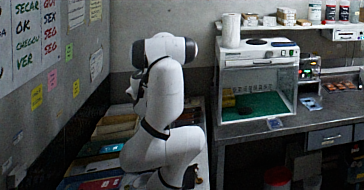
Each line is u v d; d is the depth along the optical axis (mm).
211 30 2113
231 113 1855
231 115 1829
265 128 1723
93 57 1570
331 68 2540
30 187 979
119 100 1921
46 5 1050
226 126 1718
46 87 1080
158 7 1960
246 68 1738
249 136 1643
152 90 908
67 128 1255
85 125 1467
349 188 2411
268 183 1866
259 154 2358
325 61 2521
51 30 1091
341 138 1904
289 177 1933
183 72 2064
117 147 1438
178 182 954
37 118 1023
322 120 1863
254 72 2215
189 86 2089
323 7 2462
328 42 2514
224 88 2135
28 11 938
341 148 2679
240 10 2183
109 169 1263
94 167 1287
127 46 1909
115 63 1891
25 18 922
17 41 884
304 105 2066
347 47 2586
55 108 1155
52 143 1125
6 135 855
